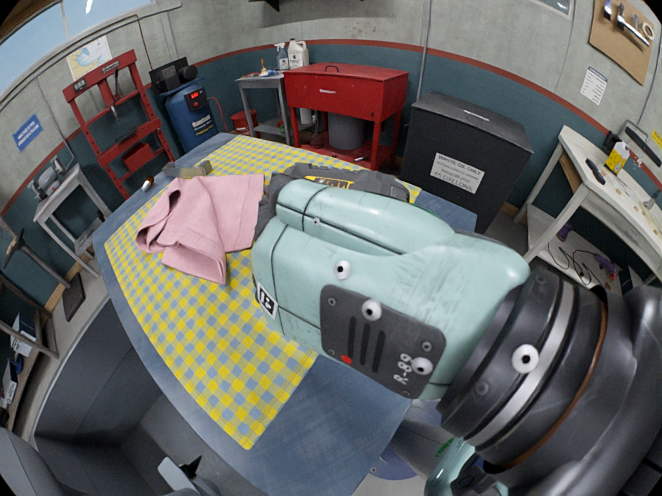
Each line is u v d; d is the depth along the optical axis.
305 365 0.203
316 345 0.085
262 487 0.127
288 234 0.079
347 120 1.598
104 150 1.270
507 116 1.109
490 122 0.949
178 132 1.669
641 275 0.749
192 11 1.135
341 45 1.377
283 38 1.520
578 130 0.780
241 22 1.494
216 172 0.413
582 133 0.767
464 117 0.948
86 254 1.405
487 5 0.610
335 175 0.241
